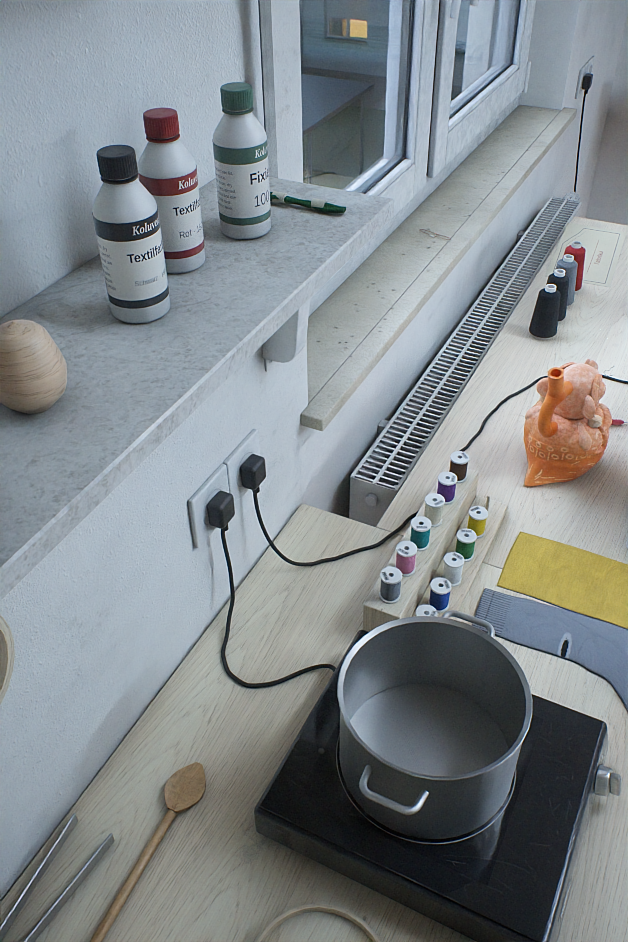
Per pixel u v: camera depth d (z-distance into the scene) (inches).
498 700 38.68
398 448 62.39
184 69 32.00
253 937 35.17
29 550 19.20
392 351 64.72
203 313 26.99
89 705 38.99
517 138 88.11
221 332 26.08
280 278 28.73
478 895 33.85
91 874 37.27
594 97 111.65
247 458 45.74
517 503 55.30
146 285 25.69
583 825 36.95
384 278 64.89
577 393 53.08
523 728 34.01
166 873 37.25
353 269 65.48
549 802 36.80
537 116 93.36
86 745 39.78
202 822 39.01
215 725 42.93
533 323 70.17
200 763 41.31
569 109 95.03
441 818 34.38
